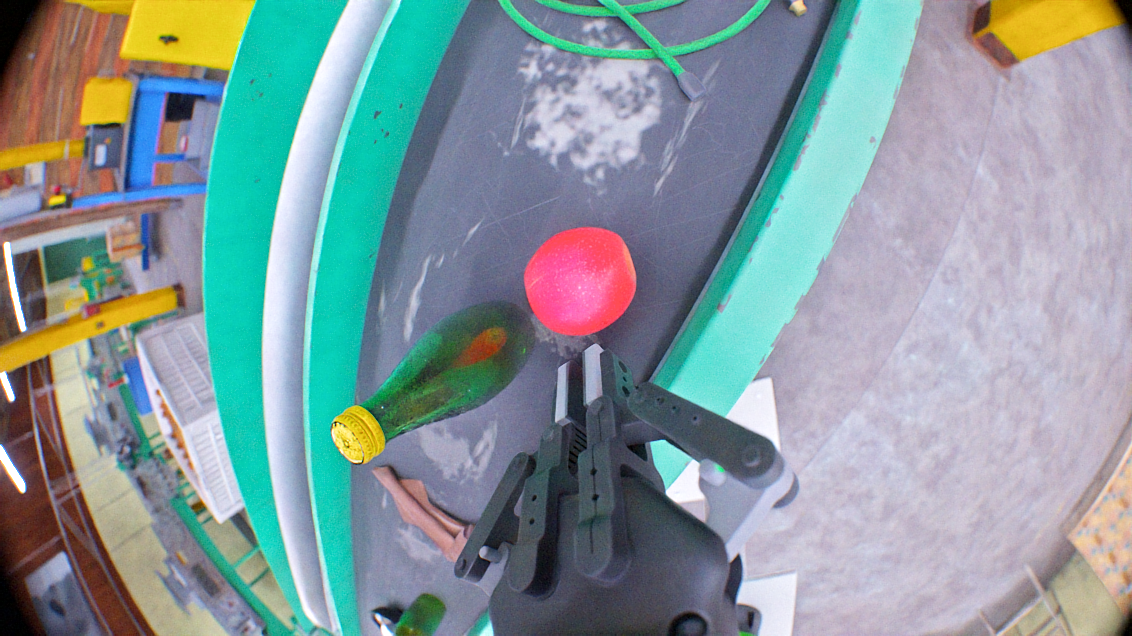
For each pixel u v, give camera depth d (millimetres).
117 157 706
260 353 521
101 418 1997
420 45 241
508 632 84
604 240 226
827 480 1129
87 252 3574
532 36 245
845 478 1106
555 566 92
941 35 575
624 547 81
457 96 277
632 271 248
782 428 1132
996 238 710
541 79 255
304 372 325
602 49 230
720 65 217
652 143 250
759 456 74
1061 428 676
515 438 359
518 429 355
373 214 315
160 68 1113
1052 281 621
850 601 1242
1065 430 663
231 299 418
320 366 337
